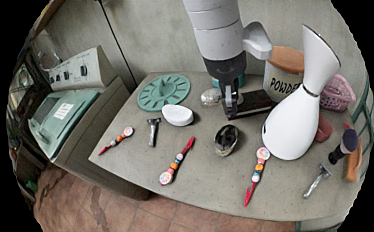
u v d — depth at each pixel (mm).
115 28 472
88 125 464
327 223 316
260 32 169
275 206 208
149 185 286
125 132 385
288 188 222
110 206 949
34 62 799
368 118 192
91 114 473
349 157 175
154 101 458
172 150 333
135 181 297
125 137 388
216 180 269
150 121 391
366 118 228
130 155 345
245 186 248
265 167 262
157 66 589
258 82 430
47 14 270
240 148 302
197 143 333
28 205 694
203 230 761
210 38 166
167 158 322
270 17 303
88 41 554
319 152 244
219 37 161
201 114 388
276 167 255
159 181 289
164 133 371
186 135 354
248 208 220
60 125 405
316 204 178
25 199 680
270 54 158
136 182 295
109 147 367
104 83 517
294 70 258
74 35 531
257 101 325
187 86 475
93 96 478
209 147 320
